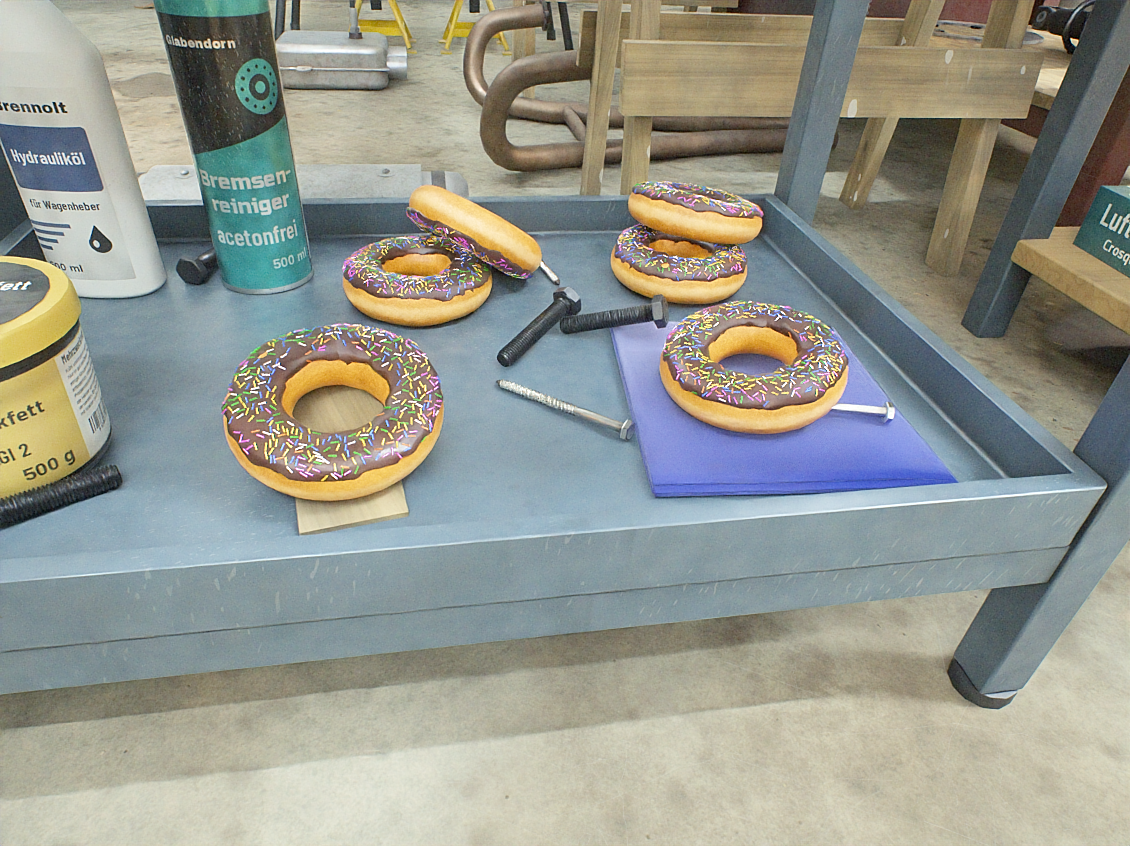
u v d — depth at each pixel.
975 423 0.413
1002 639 0.420
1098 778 0.414
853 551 0.340
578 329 0.489
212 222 0.499
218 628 0.301
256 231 0.497
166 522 0.337
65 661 0.301
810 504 0.322
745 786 0.401
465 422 0.410
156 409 0.407
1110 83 0.679
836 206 1.183
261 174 0.479
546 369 0.460
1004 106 0.859
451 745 0.413
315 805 0.383
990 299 0.812
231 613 0.297
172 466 0.369
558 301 0.481
